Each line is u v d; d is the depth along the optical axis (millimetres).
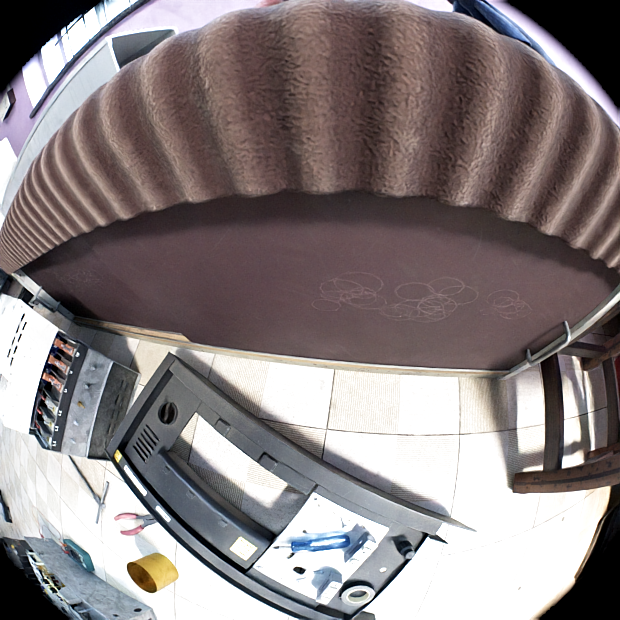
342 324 327
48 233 159
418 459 391
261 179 114
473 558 224
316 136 86
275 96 71
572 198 60
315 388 500
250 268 247
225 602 231
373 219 166
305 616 168
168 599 207
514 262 158
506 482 307
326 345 404
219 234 205
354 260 211
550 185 65
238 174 111
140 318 514
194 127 86
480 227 142
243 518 309
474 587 163
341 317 310
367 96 66
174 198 131
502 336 276
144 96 61
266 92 69
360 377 499
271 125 85
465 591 165
